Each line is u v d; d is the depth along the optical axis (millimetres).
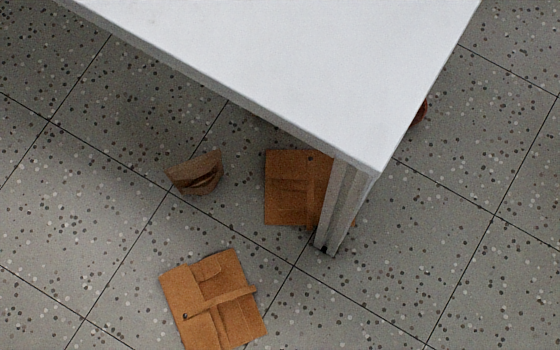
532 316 1385
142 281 1399
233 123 1482
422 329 1378
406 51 754
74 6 787
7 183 1448
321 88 743
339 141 728
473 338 1374
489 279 1403
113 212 1434
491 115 1489
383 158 724
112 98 1495
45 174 1453
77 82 1503
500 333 1377
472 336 1375
